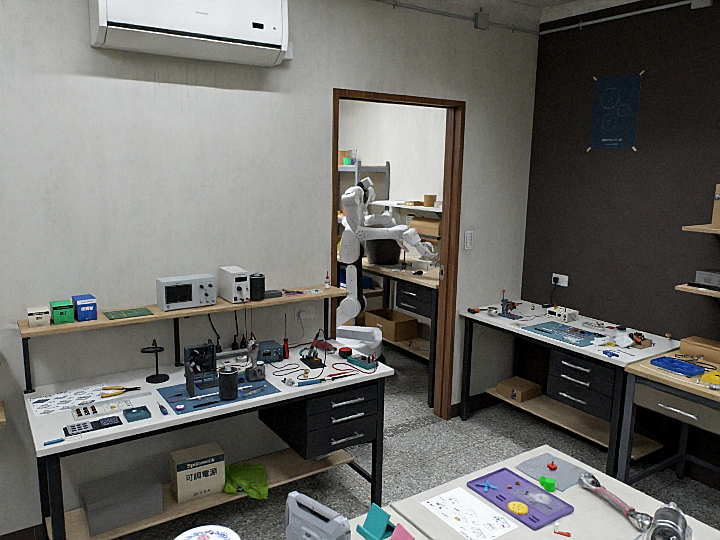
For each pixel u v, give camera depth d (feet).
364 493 9.889
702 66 9.808
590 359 9.957
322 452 8.568
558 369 10.494
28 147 7.569
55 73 7.608
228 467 9.489
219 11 7.985
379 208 17.942
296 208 9.897
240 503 9.535
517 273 13.339
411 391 14.362
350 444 8.842
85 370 8.399
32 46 7.420
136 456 9.020
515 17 12.003
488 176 12.330
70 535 7.784
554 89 12.292
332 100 9.957
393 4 10.282
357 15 9.968
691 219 10.168
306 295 9.508
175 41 7.836
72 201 7.958
